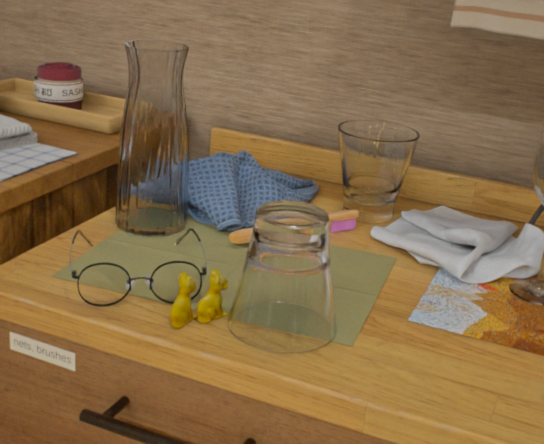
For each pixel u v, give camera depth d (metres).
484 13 0.747
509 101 1.007
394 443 0.649
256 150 1.140
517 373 0.681
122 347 0.702
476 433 0.597
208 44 1.144
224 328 0.712
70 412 0.784
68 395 0.777
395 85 1.057
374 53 1.054
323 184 1.103
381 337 0.719
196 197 0.921
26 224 0.895
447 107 1.039
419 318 0.757
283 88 1.120
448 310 0.778
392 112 1.070
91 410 0.722
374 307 0.773
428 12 1.011
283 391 0.649
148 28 1.173
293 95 1.118
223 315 0.728
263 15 1.098
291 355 0.678
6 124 0.967
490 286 0.837
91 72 1.236
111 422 0.708
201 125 1.190
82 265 0.805
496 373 0.678
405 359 0.687
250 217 0.934
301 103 1.117
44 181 0.902
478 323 0.758
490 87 1.010
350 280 0.823
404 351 0.700
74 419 0.785
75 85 1.116
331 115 1.105
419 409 0.619
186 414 0.726
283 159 1.128
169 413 0.733
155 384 0.729
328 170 1.106
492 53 0.996
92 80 1.240
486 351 0.711
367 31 1.049
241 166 0.986
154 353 0.690
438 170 1.054
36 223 0.911
